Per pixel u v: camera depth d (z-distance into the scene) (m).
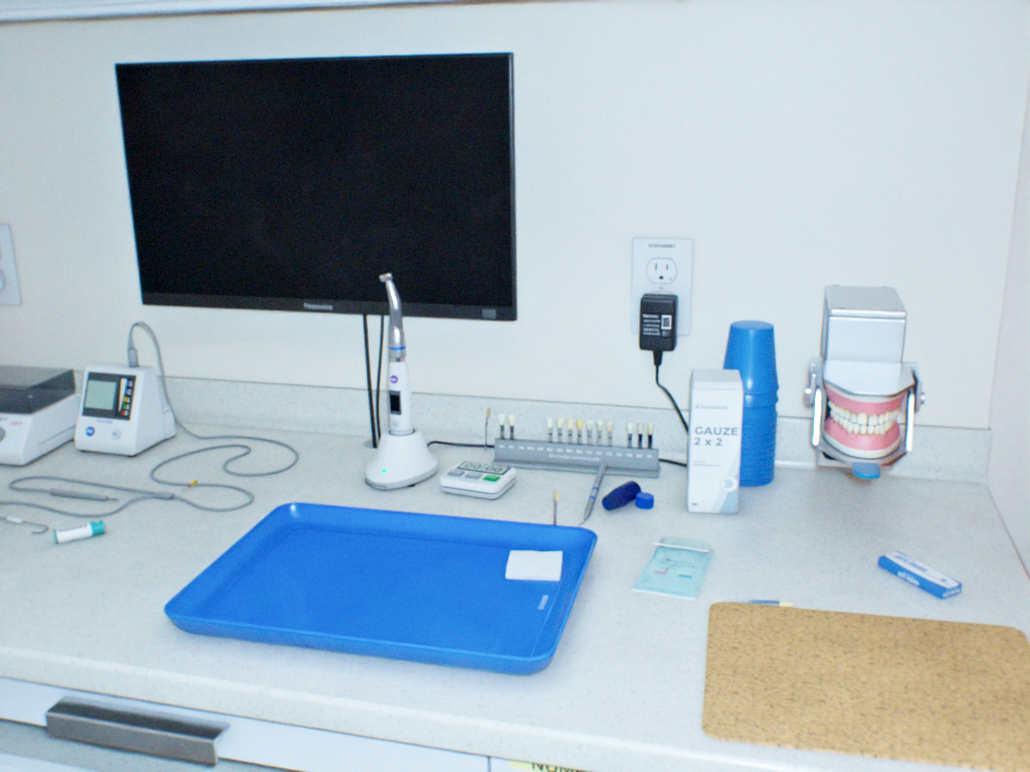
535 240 1.214
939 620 0.853
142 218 1.273
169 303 1.298
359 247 1.207
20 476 1.215
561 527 1.003
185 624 0.848
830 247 1.129
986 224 1.080
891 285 1.123
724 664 0.796
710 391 1.041
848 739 0.702
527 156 1.189
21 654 0.836
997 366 1.130
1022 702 0.738
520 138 1.185
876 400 0.878
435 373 1.297
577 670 0.797
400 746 0.790
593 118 1.157
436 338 1.283
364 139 1.169
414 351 1.296
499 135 1.127
